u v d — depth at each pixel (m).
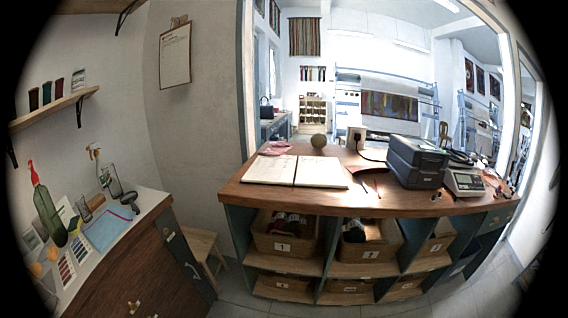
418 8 1.981
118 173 0.676
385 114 3.658
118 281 0.263
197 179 0.938
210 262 1.197
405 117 3.556
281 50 4.238
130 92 0.682
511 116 0.316
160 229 0.494
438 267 0.556
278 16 3.495
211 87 0.705
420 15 2.267
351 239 0.796
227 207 0.599
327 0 2.727
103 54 0.394
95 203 0.380
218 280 1.052
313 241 0.686
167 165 0.952
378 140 3.848
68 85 0.233
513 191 0.283
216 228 1.085
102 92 0.485
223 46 0.618
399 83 3.580
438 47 2.918
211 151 0.841
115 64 0.509
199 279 0.651
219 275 1.095
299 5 3.527
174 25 0.571
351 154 0.867
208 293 0.759
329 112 4.788
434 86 3.298
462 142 3.968
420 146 0.510
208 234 0.969
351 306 0.843
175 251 0.560
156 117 0.827
